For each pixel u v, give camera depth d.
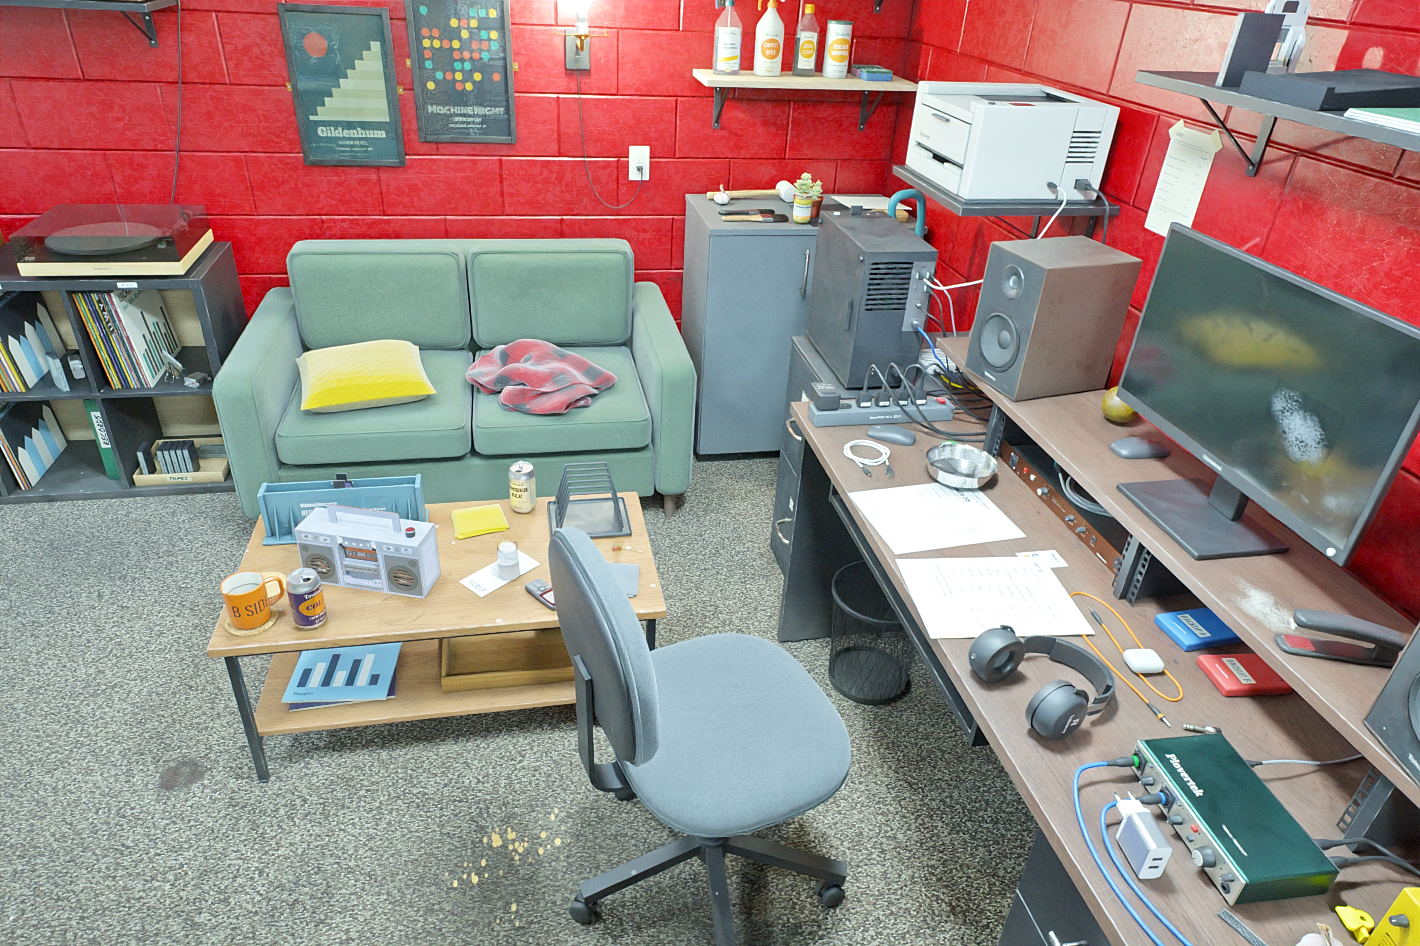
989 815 2.096
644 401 2.924
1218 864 1.108
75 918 1.783
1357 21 1.522
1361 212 1.531
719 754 1.610
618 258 3.060
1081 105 2.036
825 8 3.077
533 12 2.917
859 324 2.205
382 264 2.909
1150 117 2.013
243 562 2.086
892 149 3.361
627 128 3.151
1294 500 1.337
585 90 3.064
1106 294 1.850
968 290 2.855
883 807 2.099
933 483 1.915
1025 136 2.023
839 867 1.852
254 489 2.670
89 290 2.744
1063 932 1.227
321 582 2.033
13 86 2.760
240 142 2.948
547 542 2.212
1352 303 1.229
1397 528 1.499
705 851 1.853
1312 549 1.487
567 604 1.502
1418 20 1.423
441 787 2.086
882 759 2.222
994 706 1.363
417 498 2.183
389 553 1.958
